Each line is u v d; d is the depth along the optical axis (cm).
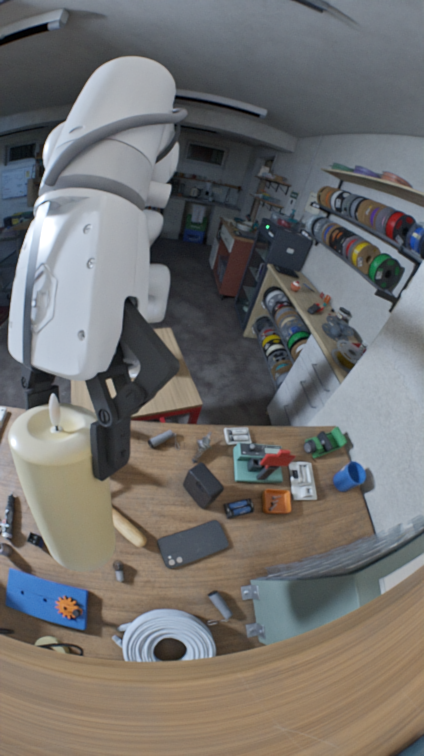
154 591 36.5
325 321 148.7
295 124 154.5
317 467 65.9
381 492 56.2
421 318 48.9
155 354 11.8
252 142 315.0
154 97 9.2
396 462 53.5
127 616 31.3
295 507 56.1
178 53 58.1
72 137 8.4
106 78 7.1
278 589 31.2
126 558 40.1
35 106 114.5
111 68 6.8
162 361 11.7
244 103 132.5
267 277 212.2
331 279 173.8
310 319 144.2
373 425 64.4
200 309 280.4
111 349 11.7
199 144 354.0
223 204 441.7
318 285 191.3
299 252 201.8
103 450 13.5
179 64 72.5
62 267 10.5
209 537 46.7
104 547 17.1
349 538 51.2
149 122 9.3
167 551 42.7
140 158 10.8
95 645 24.7
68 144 8.5
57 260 10.6
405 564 19.1
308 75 59.5
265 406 200.3
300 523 53.1
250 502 53.5
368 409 67.3
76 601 29.3
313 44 31.2
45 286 11.2
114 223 10.2
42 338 11.6
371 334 134.1
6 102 76.4
